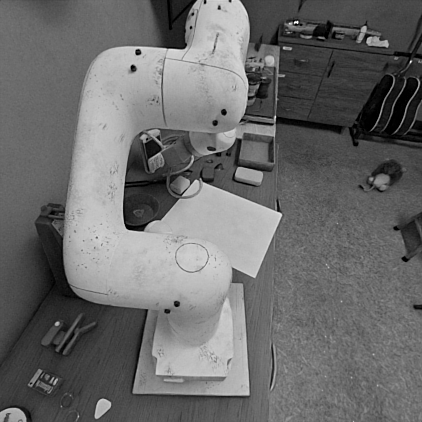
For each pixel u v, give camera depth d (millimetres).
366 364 1161
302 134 2443
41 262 469
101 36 521
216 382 398
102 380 406
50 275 499
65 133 469
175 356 354
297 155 2210
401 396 1087
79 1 445
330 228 1683
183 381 397
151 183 706
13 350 427
